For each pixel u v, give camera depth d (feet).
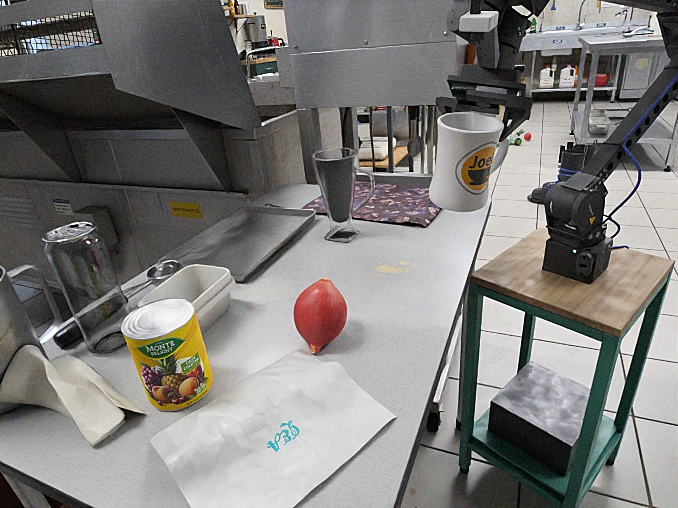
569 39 18.124
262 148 3.763
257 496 1.246
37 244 5.748
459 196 2.005
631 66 17.699
